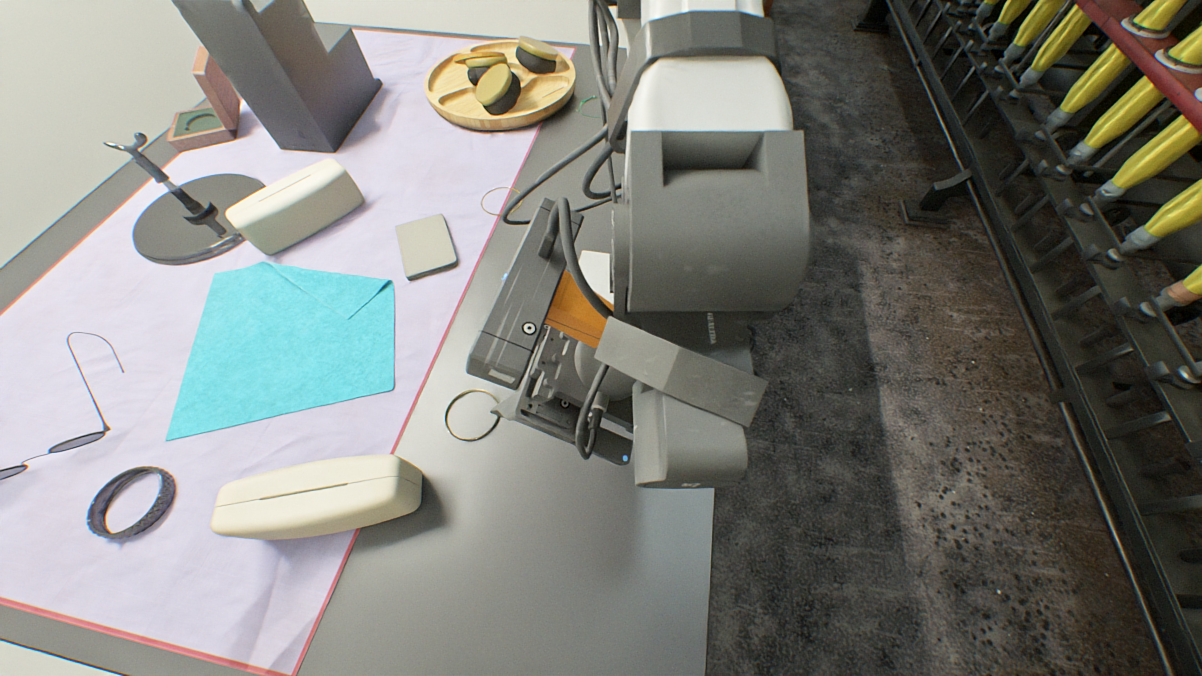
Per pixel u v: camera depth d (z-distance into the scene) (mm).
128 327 545
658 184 151
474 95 802
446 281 586
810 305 1488
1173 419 826
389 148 743
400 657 367
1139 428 883
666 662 366
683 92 155
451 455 461
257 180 686
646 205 150
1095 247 1008
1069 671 948
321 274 575
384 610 385
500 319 215
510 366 206
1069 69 1533
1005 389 1320
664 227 149
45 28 604
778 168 152
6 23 567
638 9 269
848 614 1009
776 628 994
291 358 519
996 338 1419
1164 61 922
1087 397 999
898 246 1638
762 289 159
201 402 488
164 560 404
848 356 1381
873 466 1194
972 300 1502
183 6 547
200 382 502
